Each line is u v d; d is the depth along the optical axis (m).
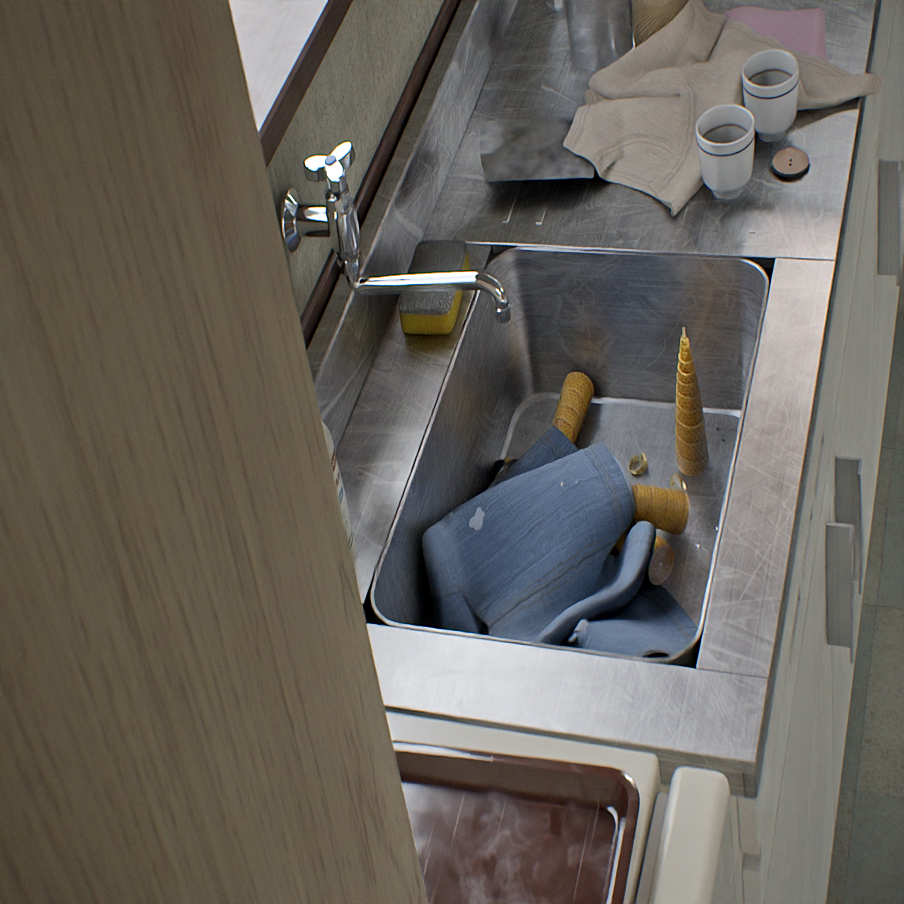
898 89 2.645
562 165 2.013
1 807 0.387
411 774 1.408
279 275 0.518
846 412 2.080
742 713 1.458
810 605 1.795
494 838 1.353
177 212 0.453
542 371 2.035
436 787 1.397
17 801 0.393
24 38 0.379
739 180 1.915
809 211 1.898
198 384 0.470
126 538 0.436
